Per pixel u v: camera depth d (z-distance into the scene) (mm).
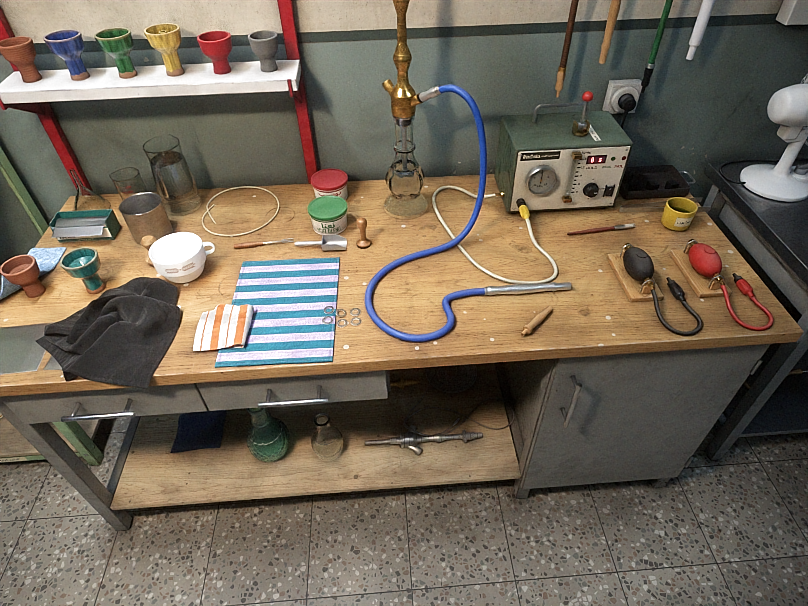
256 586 1529
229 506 1700
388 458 1638
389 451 1655
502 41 1364
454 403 1780
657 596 1496
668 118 1550
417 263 1315
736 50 1426
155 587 1531
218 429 1710
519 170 1346
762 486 1723
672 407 1346
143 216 1321
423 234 1399
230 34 1236
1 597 1518
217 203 1517
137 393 1144
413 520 1660
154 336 1141
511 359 1126
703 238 1370
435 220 1443
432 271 1293
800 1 1303
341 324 1170
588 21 1346
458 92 1181
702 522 1643
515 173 1353
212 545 1614
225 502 1710
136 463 1638
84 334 1098
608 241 1367
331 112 1461
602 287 1243
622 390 1276
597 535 1619
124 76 1256
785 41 1419
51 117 1391
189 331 1161
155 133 1465
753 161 1641
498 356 1116
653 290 1169
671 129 1575
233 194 1549
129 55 1245
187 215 1476
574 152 1318
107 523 1666
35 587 1536
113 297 1160
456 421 1720
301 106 1418
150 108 1416
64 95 1228
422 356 1102
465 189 1551
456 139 1546
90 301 1234
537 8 1315
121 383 1064
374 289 1249
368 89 1424
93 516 1683
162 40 1193
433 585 1525
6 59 1207
